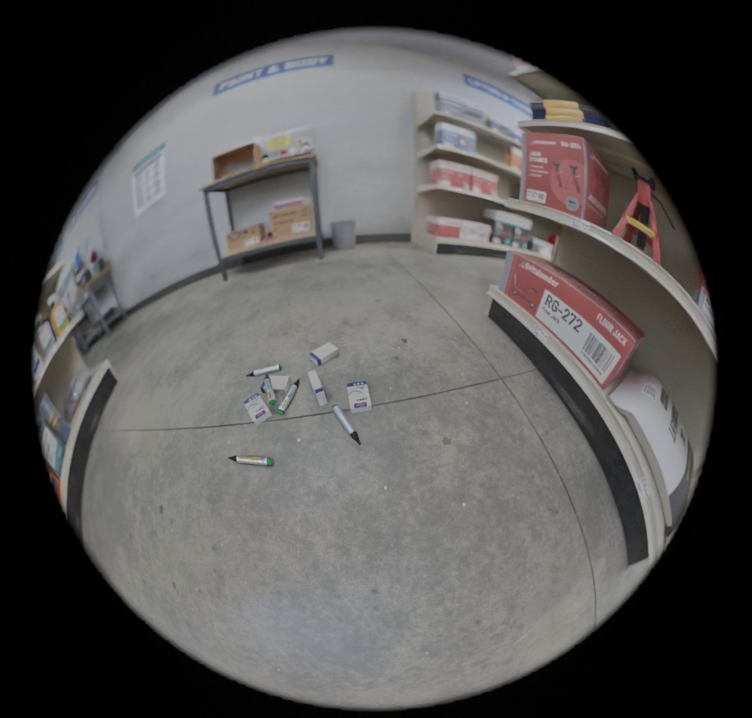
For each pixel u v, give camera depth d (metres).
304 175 1.314
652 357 0.274
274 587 0.220
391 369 0.634
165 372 0.645
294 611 0.185
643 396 0.211
